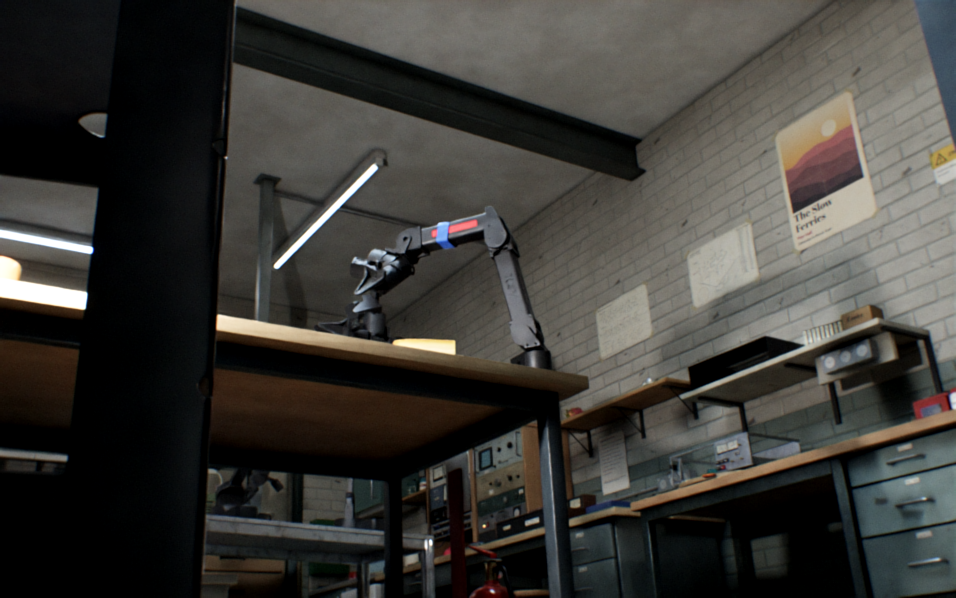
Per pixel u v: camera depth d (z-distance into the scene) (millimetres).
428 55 4516
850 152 4062
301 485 6750
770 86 4528
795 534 3976
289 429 2434
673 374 4749
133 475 386
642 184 5203
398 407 2299
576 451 5295
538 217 6015
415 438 2566
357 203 5794
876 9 4085
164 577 376
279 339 1854
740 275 4477
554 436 2187
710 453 4452
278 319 7127
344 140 5153
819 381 3760
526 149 4933
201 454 400
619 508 4005
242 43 4163
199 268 429
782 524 4041
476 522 5448
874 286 3862
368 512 6727
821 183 4164
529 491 5089
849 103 4114
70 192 5531
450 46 4462
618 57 4592
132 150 439
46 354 1874
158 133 447
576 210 5680
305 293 6991
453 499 2671
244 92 4721
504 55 4540
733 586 4207
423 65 4584
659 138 5148
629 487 4875
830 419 3932
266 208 5398
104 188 427
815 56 4327
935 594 2908
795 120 4365
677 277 4845
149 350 407
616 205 5370
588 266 5487
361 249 6369
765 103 4538
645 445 4838
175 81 460
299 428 2429
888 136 3923
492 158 5386
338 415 2339
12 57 874
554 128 5016
